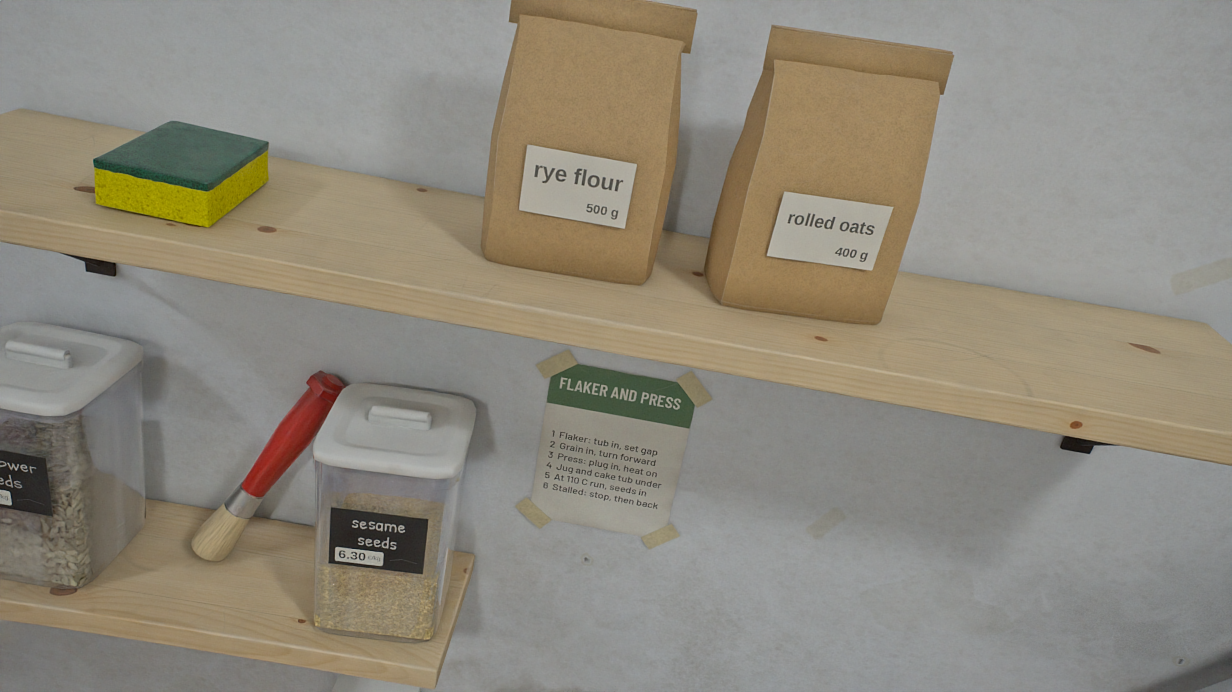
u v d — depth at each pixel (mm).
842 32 678
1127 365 650
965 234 735
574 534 897
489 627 958
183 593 817
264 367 844
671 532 884
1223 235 720
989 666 921
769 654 941
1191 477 812
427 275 602
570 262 630
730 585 908
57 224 587
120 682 1033
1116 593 870
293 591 837
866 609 905
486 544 912
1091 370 633
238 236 608
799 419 820
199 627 788
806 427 823
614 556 905
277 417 866
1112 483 821
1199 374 655
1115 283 743
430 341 818
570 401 830
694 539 887
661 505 871
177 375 855
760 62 691
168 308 825
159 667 1019
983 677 928
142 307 827
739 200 605
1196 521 830
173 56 728
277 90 732
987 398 585
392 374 836
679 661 956
